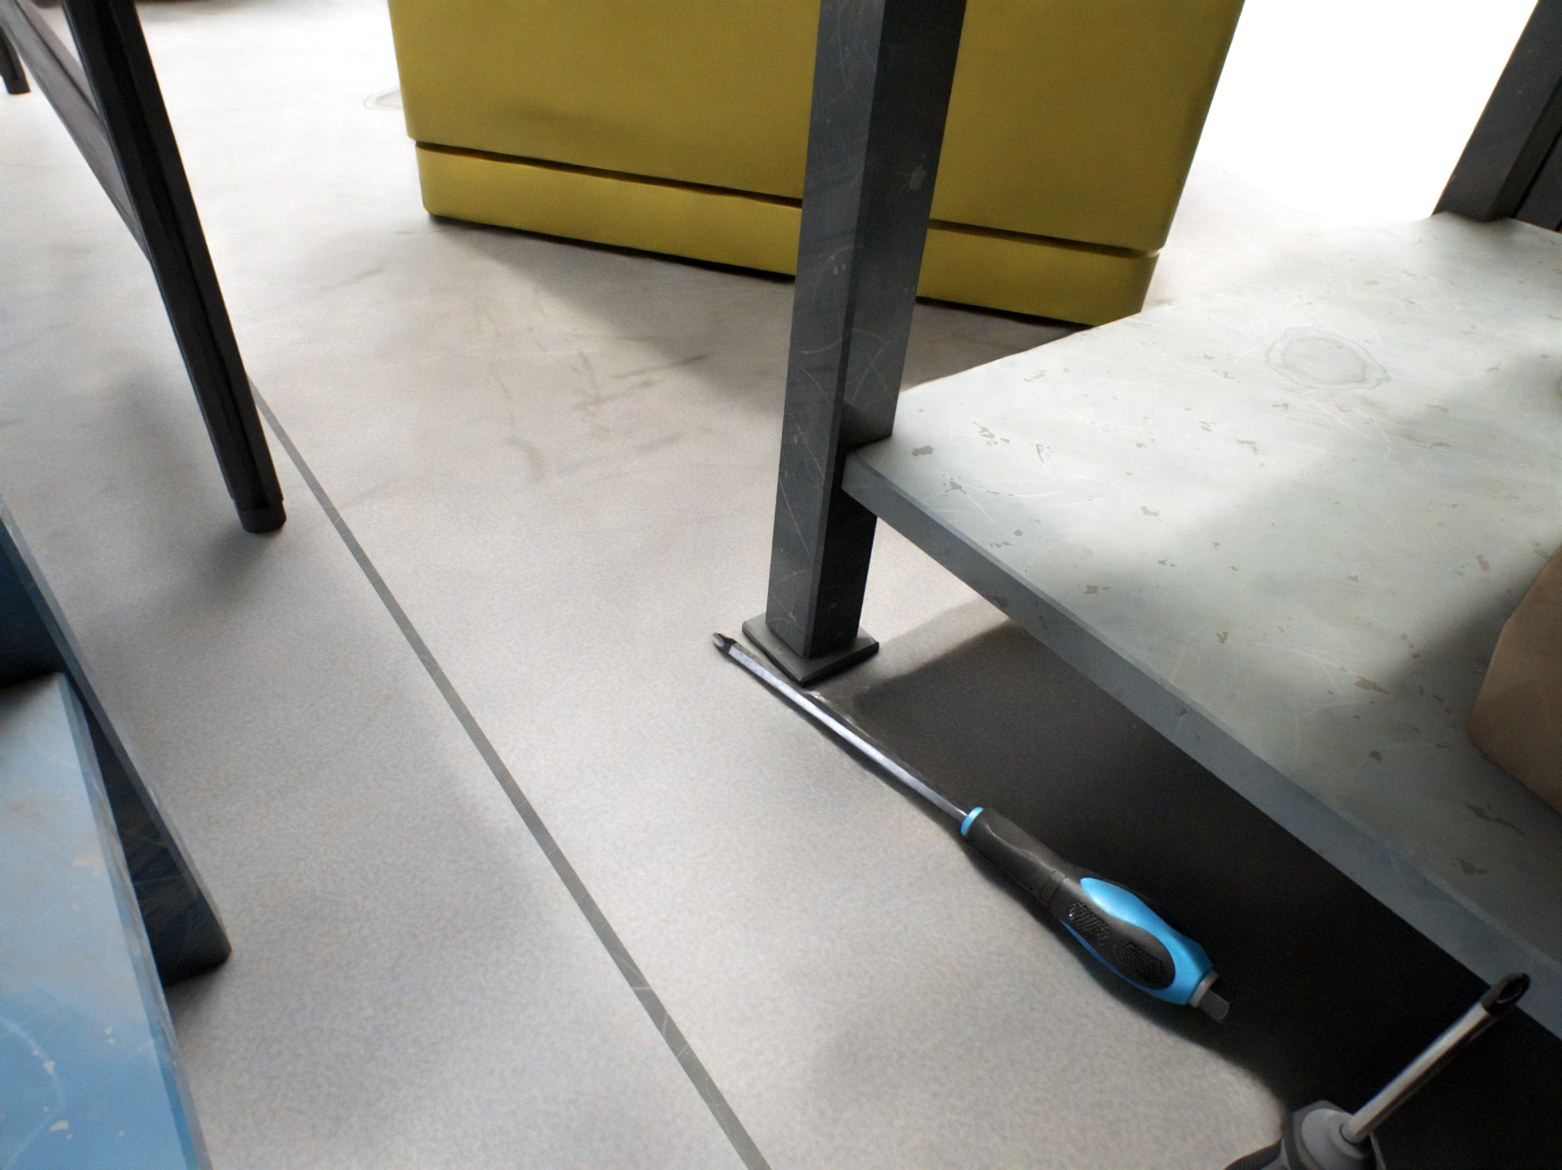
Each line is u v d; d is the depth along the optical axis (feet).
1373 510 1.650
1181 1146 1.377
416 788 1.777
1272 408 1.900
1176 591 1.463
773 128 3.217
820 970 1.550
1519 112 2.628
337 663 2.003
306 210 3.831
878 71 1.316
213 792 1.748
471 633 2.088
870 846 1.730
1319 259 2.501
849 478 1.730
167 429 2.622
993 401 1.869
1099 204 3.075
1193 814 1.818
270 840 1.680
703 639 2.109
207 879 1.618
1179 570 1.501
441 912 1.593
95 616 2.071
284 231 3.665
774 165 3.286
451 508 2.419
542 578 2.235
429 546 2.303
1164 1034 1.498
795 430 1.757
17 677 1.080
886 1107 1.397
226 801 1.735
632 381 2.939
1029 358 2.011
